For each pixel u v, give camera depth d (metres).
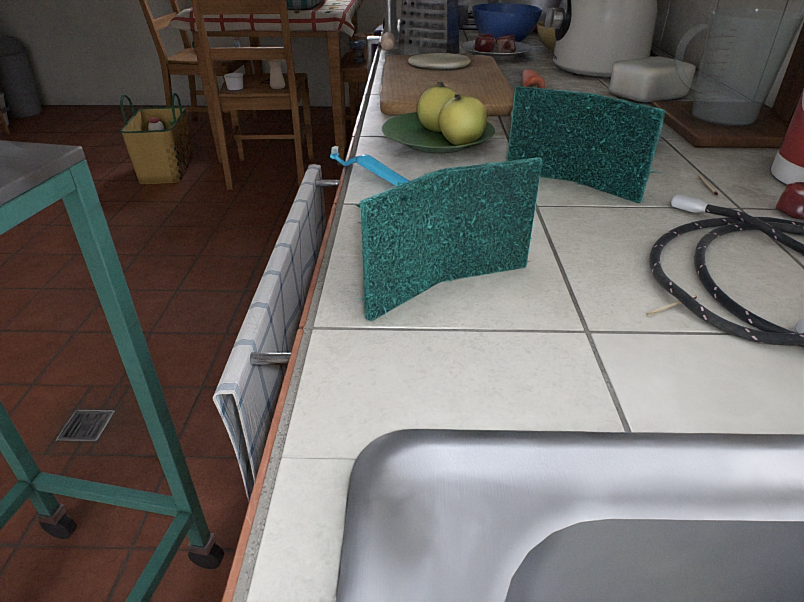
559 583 0.278
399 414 0.320
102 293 0.771
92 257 0.737
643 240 0.491
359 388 0.337
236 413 0.421
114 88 3.916
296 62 3.798
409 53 1.108
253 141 3.356
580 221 0.521
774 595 0.288
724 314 0.401
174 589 1.137
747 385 0.340
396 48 1.178
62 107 3.936
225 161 2.700
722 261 0.462
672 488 0.274
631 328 0.387
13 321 1.878
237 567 0.245
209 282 2.080
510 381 0.343
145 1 2.964
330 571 0.243
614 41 0.928
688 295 0.401
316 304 0.410
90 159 3.108
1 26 3.698
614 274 0.445
